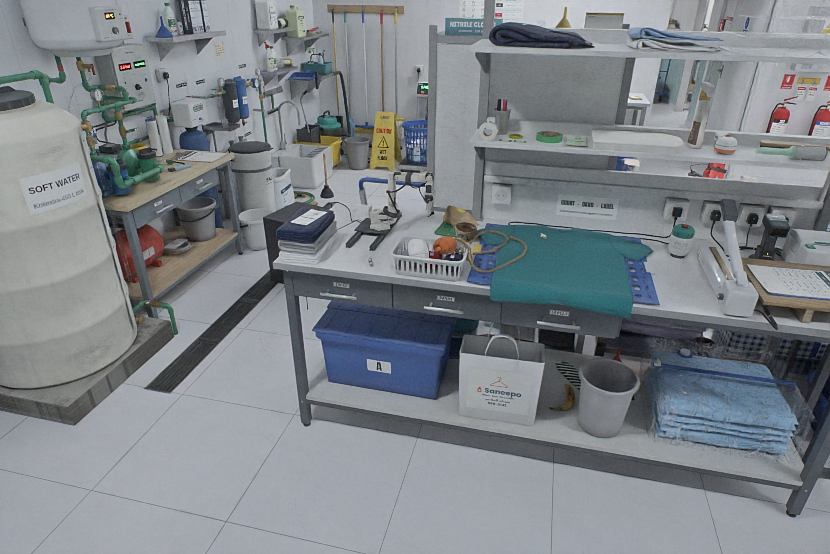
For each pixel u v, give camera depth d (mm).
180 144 4013
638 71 5621
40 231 2328
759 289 1839
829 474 2346
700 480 2311
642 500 2218
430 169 2595
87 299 2575
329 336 2386
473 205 2530
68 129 2368
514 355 2323
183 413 2643
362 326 2416
